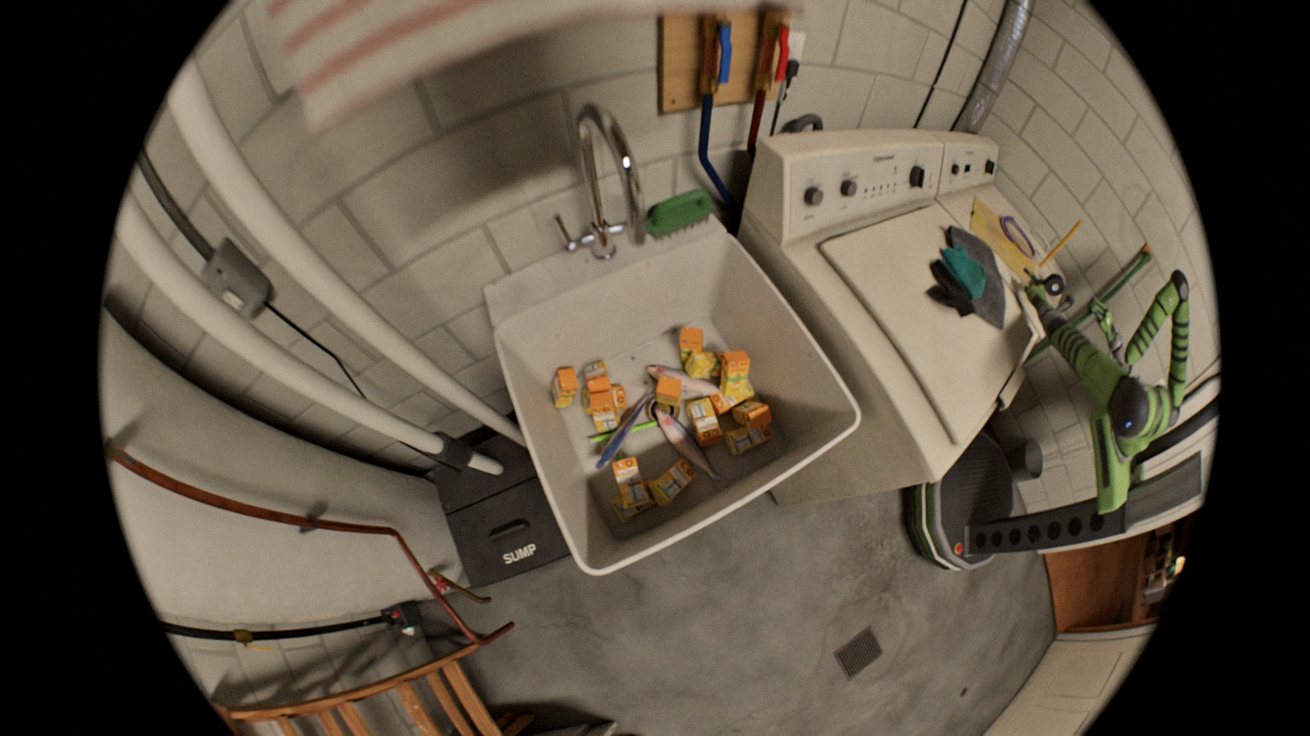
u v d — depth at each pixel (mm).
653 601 1126
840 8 374
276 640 287
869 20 402
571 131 483
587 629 1070
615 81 431
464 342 786
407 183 400
